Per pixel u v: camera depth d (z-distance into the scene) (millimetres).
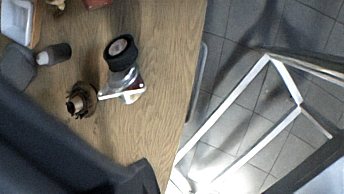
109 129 388
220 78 811
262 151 873
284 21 440
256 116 795
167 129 319
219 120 948
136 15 226
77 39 295
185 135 1135
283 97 638
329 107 471
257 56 624
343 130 129
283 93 628
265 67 626
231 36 650
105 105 357
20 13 281
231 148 995
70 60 330
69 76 355
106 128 391
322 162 160
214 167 1137
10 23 301
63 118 437
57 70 359
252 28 562
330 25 302
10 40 361
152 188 99
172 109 292
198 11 180
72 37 297
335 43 321
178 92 269
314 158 179
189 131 1102
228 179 1120
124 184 69
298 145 695
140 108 323
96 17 254
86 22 267
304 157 697
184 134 1133
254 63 596
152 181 104
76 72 342
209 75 837
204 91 906
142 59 267
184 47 222
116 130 380
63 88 382
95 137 422
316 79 464
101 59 301
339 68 145
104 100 351
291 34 450
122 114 350
